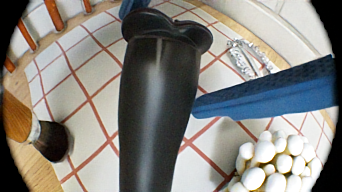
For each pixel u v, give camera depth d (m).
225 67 0.206
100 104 0.169
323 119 0.174
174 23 0.087
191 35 0.089
